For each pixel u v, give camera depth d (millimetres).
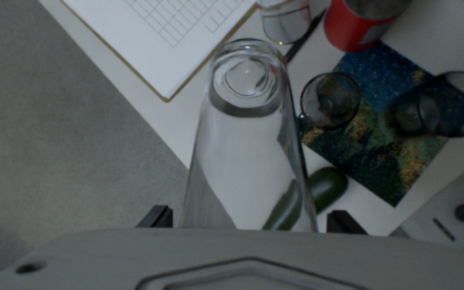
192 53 578
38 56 1460
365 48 545
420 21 553
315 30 566
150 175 1412
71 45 1449
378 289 67
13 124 1464
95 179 1431
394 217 551
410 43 553
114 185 1424
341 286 68
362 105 556
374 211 554
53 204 1444
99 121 1434
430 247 89
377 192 551
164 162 1408
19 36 1468
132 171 1419
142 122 1419
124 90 591
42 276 73
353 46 531
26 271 80
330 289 67
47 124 1452
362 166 554
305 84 566
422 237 873
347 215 154
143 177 1415
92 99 1438
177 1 581
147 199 1412
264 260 78
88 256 81
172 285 68
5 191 1462
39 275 74
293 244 87
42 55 1458
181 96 583
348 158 556
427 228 869
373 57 555
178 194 1401
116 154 1426
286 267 76
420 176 549
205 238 90
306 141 562
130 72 591
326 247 85
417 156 547
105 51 595
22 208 1454
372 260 80
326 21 542
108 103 1432
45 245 89
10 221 1458
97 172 1431
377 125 553
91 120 1437
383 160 551
